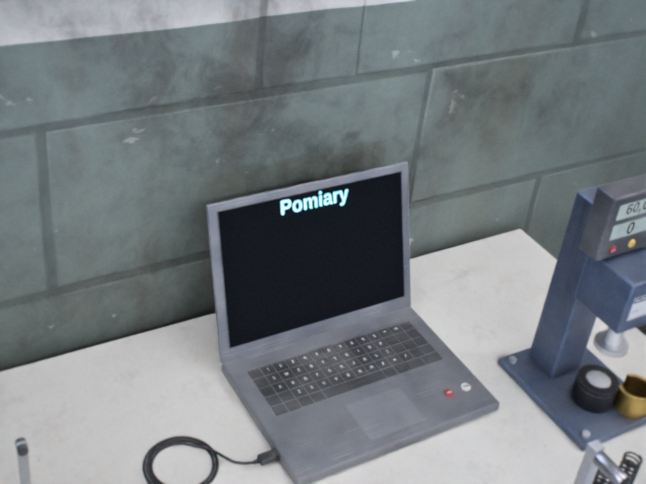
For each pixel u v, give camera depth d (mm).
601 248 1197
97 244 1279
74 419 1226
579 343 1363
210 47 1206
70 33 1098
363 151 1445
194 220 1345
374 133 1437
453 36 1414
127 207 1272
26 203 1188
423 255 1654
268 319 1337
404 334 1411
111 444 1199
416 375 1342
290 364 1330
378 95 1399
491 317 1500
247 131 1309
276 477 1186
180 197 1310
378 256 1412
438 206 1605
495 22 1443
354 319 1419
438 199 1597
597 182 1811
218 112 1267
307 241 1339
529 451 1272
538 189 1727
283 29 1249
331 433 1233
